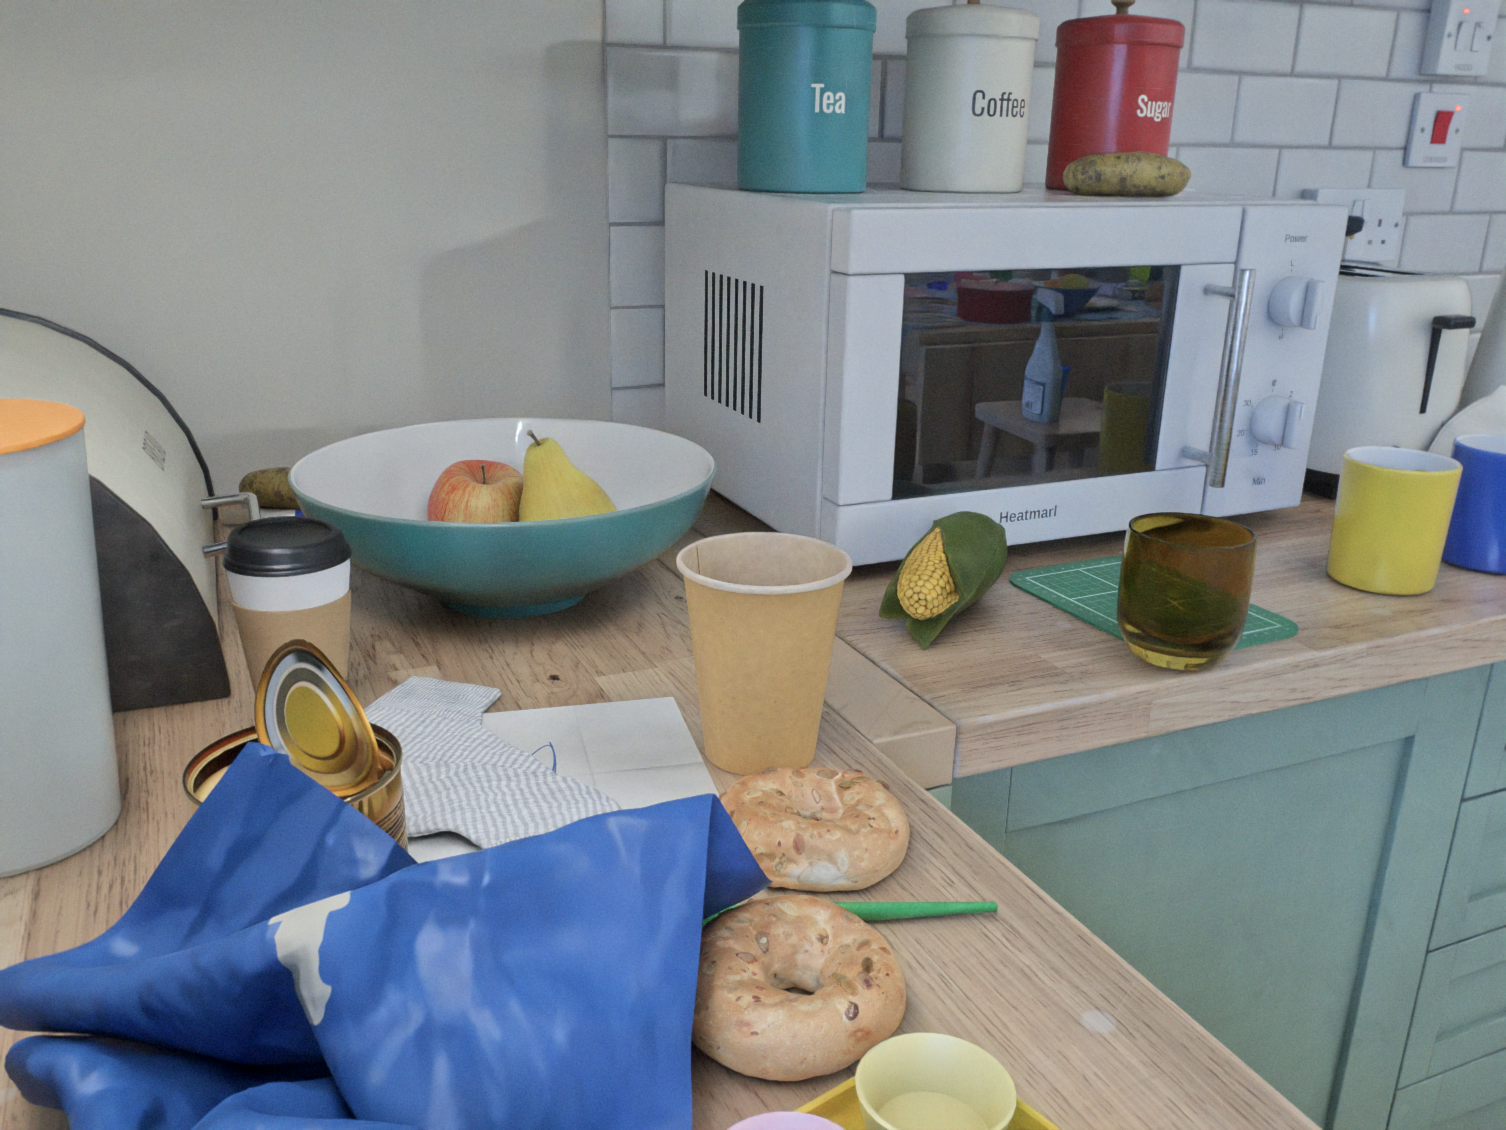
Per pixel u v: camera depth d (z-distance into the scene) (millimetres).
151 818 615
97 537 689
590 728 714
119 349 1054
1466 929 1092
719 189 1053
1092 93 1108
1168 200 1013
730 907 539
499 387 1194
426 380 1164
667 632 852
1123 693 779
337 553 686
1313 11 1439
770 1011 450
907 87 1079
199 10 1003
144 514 723
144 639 715
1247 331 1029
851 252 862
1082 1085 455
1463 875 1064
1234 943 978
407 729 697
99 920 536
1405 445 1181
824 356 915
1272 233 1008
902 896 565
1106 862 890
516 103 1123
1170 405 1019
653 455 985
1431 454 966
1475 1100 1188
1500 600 943
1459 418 1192
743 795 591
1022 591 941
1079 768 839
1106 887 898
